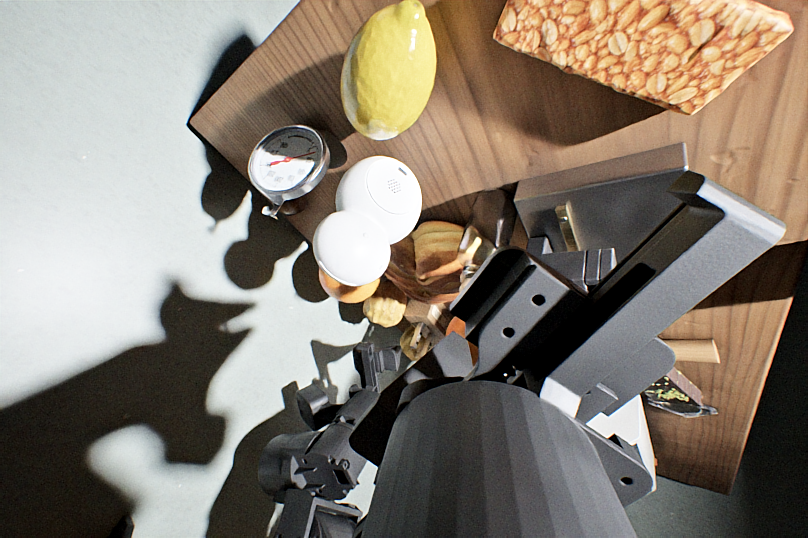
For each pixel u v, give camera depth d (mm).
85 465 304
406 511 56
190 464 368
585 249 261
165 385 352
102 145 322
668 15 149
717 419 451
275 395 451
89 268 311
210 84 403
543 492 54
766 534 680
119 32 338
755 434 770
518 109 218
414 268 352
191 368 372
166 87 367
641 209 215
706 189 62
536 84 202
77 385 302
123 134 335
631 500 81
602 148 218
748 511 709
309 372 497
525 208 251
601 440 78
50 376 289
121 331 326
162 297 354
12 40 284
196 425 374
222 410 396
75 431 300
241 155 378
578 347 77
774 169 194
